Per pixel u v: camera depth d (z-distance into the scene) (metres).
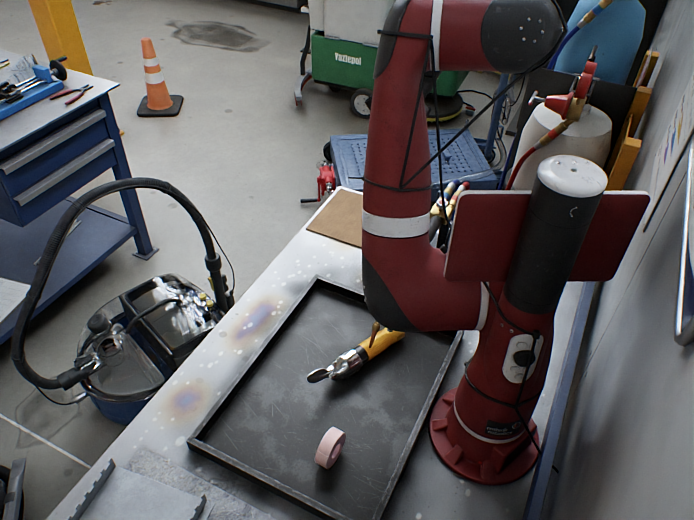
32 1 2.867
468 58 0.750
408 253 0.855
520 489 1.010
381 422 1.101
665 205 0.894
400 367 1.199
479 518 0.971
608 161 1.783
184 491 0.992
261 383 1.162
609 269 0.821
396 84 0.768
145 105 3.731
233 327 1.274
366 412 1.117
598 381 0.946
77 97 2.046
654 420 0.551
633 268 0.991
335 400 1.136
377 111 0.796
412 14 0.742
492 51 0.730
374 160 0.821
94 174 2.226
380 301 0.886
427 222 0.864
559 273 0.746
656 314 0.697
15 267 2.352
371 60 3.476
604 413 0.804
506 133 3.587
